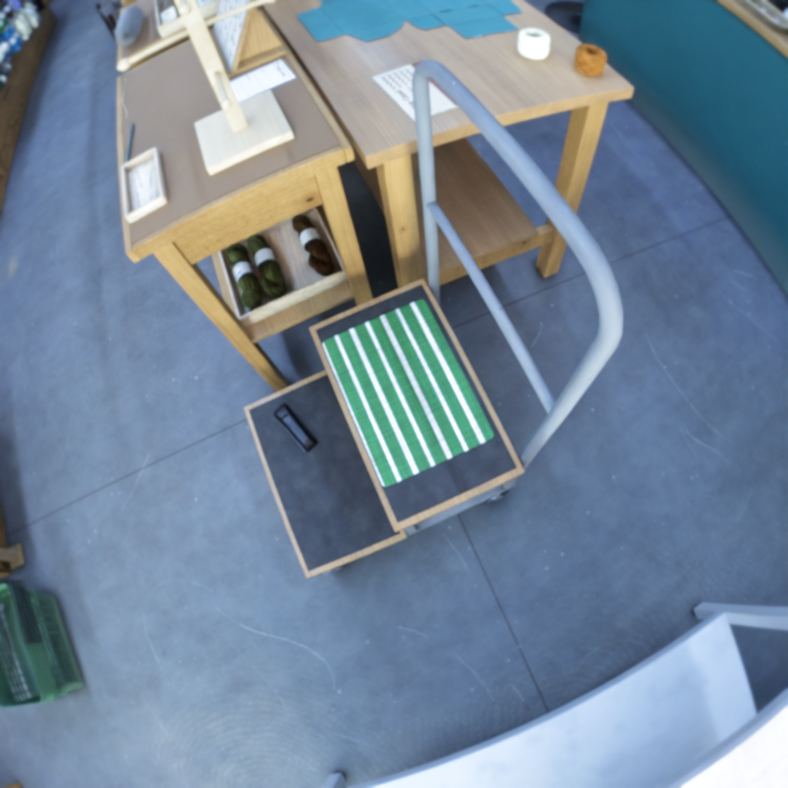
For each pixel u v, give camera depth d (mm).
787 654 1196
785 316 1578
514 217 1463
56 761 1282
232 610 1460
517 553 1442
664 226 1742
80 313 1879
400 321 1150
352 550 1249
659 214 1761
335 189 951
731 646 1062
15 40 2115
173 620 1461
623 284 1677
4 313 1959
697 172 1813
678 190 1795
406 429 1072
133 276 1900
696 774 489
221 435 1643
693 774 494
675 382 1550
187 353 1753
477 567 1442
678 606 1326
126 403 1718
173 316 1810
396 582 1450
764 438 1451
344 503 1288
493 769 1044
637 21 1561
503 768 1042
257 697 1365
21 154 2423
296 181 850
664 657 1087
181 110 930
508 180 1861
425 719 1307
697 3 1181
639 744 1012
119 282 1901
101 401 1734
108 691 1386
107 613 1480
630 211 1774
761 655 1217
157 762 1293
